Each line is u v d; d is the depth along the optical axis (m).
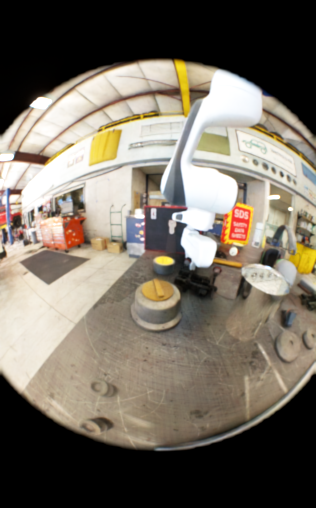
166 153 2.159
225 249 0.626
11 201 5.618
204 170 0.187
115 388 0.069
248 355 0.105
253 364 0.085
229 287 0.290
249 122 0.067
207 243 0.284
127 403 0.057
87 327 0.163
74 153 2.490
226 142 1.614
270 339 0.114
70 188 3.028
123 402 0.057
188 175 0.182
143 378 0.096
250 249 0.661
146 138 2.061
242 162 1.771
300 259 1.605
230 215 0.685
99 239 2.981
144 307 0.171
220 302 0.238
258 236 0.667
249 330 0.121
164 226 0.504
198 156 2.026
